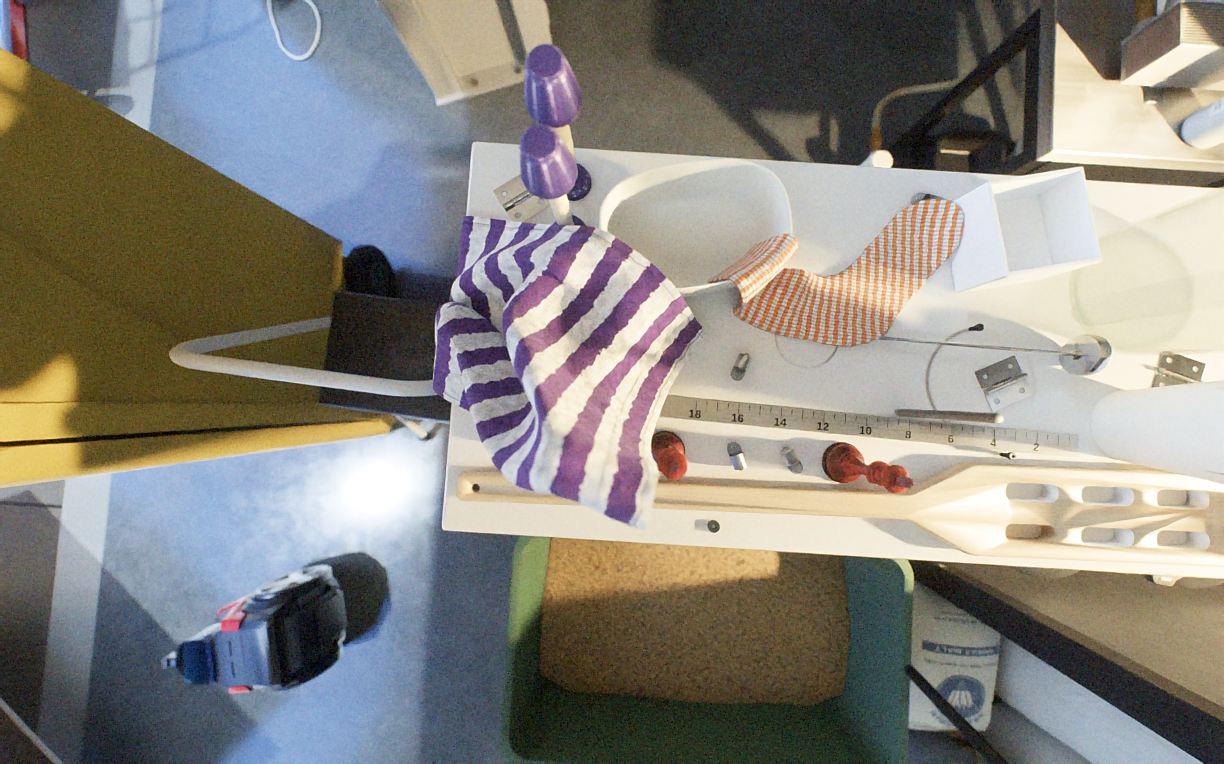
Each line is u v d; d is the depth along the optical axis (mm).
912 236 440
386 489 1284
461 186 1321
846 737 867
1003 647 987
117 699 1258
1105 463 437
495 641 1268
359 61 1335
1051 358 441
